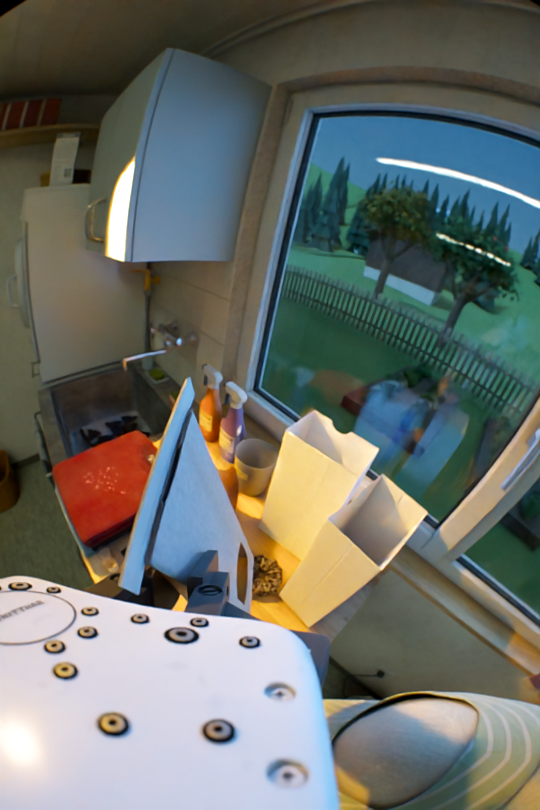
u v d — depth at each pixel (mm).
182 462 122
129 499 597
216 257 663
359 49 194
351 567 369
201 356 983
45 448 858
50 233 645
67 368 1024
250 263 738
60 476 584
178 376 1171
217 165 480
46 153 615
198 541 131
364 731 157
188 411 139
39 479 1524
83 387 1094
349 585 383
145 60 356
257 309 756
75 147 489
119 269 955
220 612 75
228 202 573
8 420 1316
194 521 130
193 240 586
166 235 530
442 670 609
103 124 446
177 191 471
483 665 489
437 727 105
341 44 201
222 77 291
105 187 505
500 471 431
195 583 97
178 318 1023
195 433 142
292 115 419
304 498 565
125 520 559
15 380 1250
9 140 364
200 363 1003
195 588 91
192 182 476
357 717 210
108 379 1177
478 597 536
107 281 948
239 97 358
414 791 60
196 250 610
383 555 522
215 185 517
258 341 827
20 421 1396
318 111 394
